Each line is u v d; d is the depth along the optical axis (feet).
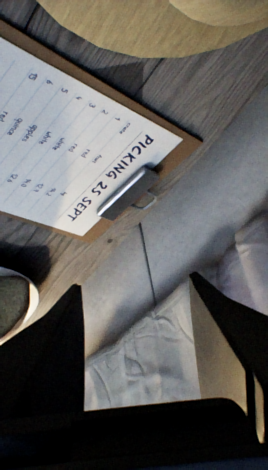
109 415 0.294
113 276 3.020
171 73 1.969
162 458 0.254
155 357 2.495
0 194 2.261
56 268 2.863
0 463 0.294
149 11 1.698
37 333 0.425
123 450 0.271
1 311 2.610
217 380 0.428
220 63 1.985
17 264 2.745
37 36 1.720
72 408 0.463
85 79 1.884
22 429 0.289
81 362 0.518
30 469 0.256
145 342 2.572
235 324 0.403
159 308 2.511
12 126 1.976
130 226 2.705
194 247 2.520
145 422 0.292
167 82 1.999
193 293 0.519
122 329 2.899
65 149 2.135
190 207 2.572
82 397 0.513
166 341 2.453
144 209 2.563
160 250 2.716
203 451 0.256
